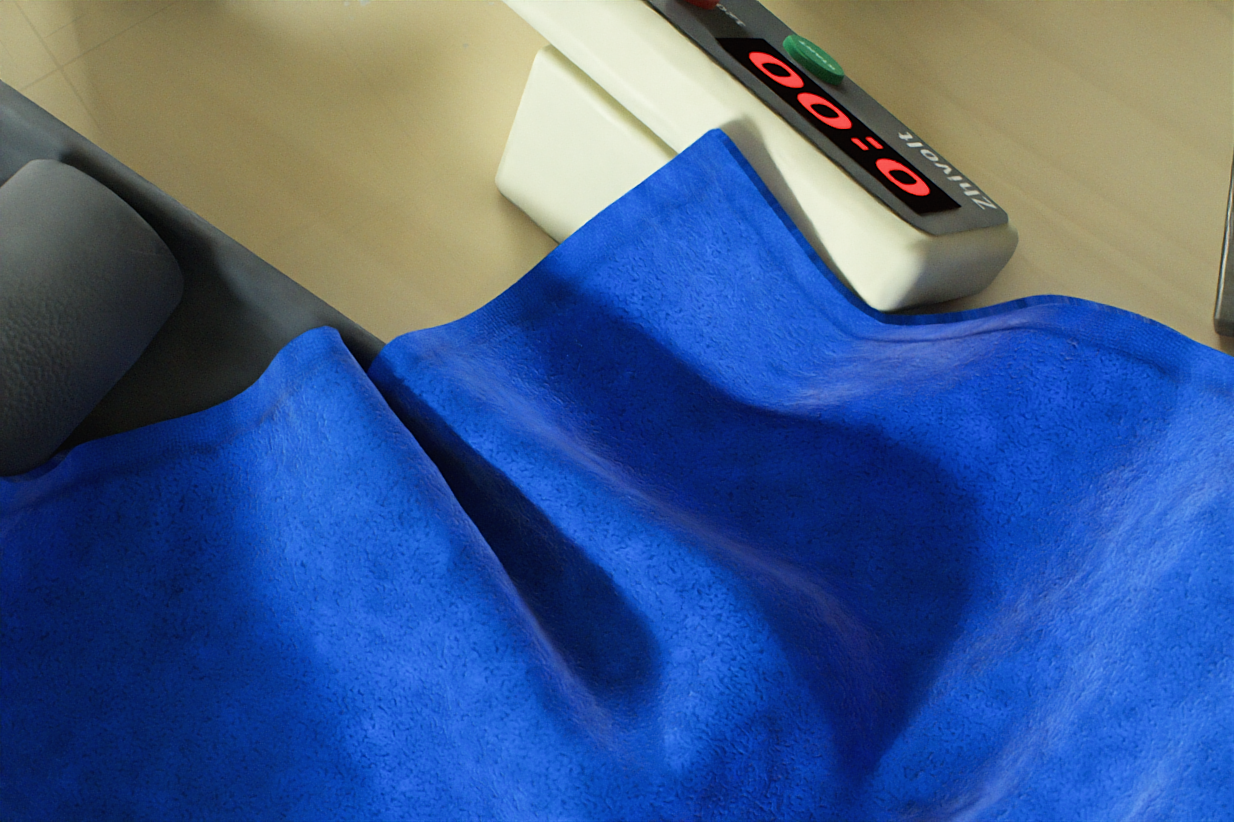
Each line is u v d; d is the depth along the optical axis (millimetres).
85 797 636
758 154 629
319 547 640
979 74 711
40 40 709
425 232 694
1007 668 637
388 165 700
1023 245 695
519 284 679
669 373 676
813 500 669
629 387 678
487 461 644
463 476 657
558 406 670
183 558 656
